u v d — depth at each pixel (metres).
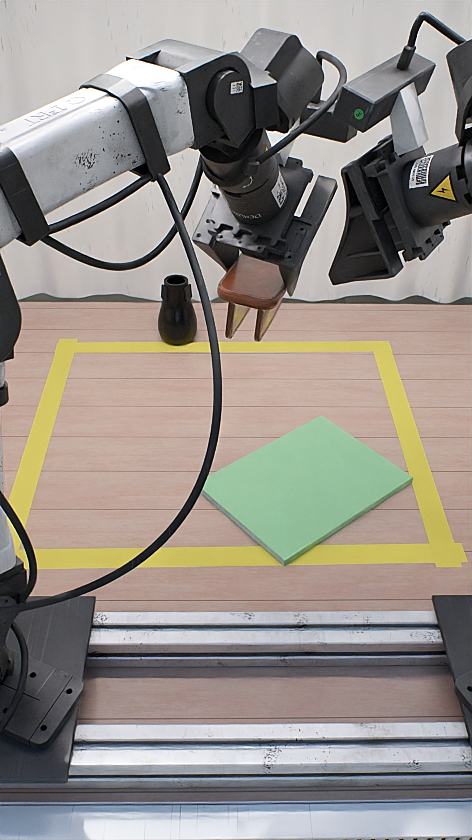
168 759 0.661
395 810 0.672
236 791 0.680
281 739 0.679
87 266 1.353
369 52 1.143
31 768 0.646
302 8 1.102
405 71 0.613
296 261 0.716
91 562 0.889
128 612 0.784
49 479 1.000
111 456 1.038
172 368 1.207
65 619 0.769
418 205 0.624
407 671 0.781
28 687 0.696
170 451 1.048
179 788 0.682
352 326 1.317
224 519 0.948
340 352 1.252
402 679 0.773
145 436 1.073
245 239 0.720
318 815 0.668
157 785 0.677
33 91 1.161
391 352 1.254
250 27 1.112
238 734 0.681
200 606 0.842
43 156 0.491
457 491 0.994
